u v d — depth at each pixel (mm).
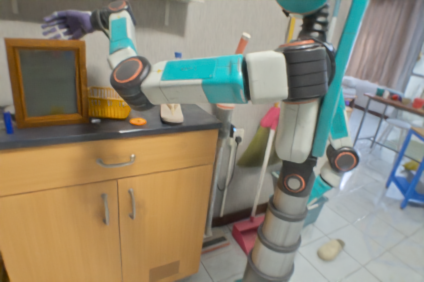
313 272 1515
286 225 770
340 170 896
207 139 1036
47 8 882
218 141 1352
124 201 964
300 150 628
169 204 1075
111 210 952
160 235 1120
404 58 4447
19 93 726
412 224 2033
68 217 879
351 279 1490
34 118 782
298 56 441
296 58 443
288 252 797
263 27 1346
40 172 775
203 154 1056
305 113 597
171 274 1259
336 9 1450
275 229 791
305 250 1672
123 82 551
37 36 900
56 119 809
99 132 812
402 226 1997
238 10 1240
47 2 875
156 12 1068
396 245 1791
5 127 717
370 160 3103
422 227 2009
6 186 741
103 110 980
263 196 1916
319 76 454
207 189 1144
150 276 1194
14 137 713
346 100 4832
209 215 1538
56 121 809
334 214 2056
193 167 1058
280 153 662
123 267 1091
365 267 1583
